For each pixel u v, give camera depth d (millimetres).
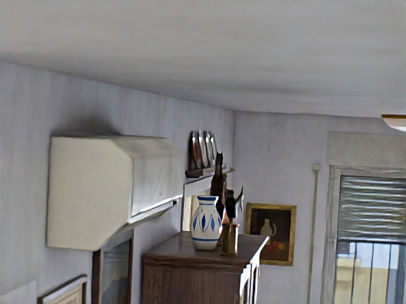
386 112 4547
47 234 2299
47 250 2320
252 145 6338
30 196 2170
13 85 2012
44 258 2298
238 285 3432
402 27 968
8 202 2019
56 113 2341
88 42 1375
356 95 2762
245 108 5425
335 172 6365
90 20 1069
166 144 2886
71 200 2289
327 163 6261
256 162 6336
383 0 782
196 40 1265
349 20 941
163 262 3443
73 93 2483
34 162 2187
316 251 6286
